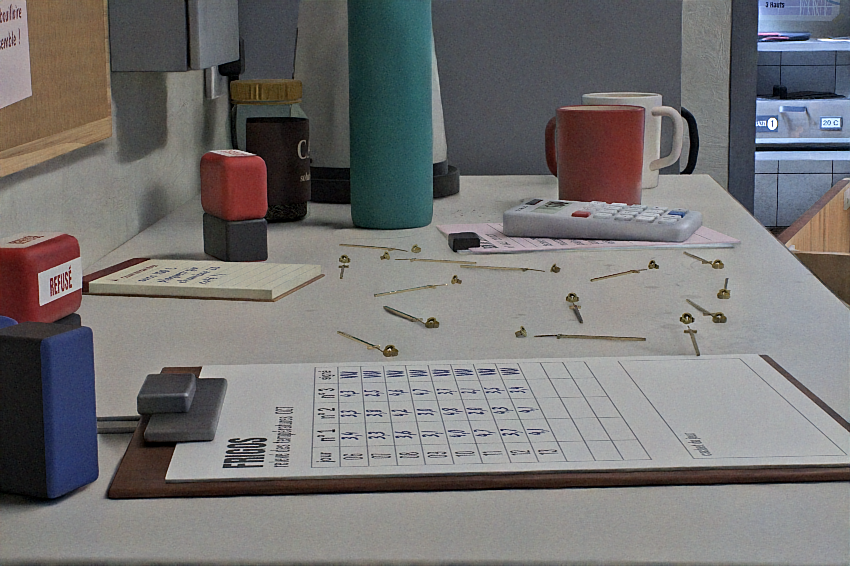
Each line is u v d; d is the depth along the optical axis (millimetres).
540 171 1893
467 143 1892
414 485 687
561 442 738
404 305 1093
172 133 1591
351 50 1426
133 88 1428
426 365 891
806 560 602
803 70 6403
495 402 810
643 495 680
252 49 1887
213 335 1004
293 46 1884
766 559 604
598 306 1083
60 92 1141
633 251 1305
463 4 1867
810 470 699
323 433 757
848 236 1963
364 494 685
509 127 1887
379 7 1402
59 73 1139
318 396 826
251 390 839
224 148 1877
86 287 1142
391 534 635
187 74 1665
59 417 673
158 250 1335
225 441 745
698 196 1641
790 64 6402
